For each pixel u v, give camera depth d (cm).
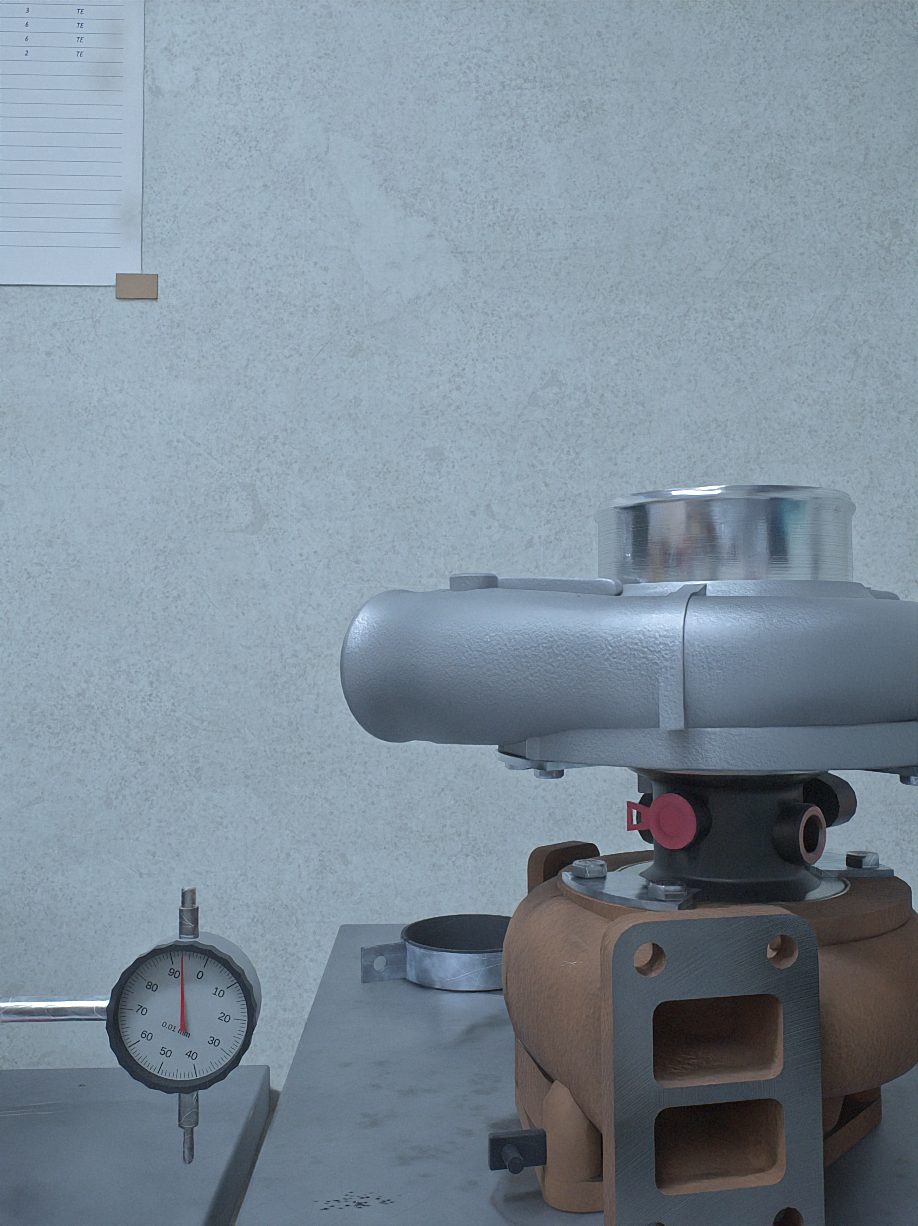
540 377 83.1
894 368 83.6
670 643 37.6
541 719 40.8
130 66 83.0
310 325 82.9
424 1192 40.9
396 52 83.6
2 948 81.1
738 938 36.2
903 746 38.3
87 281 82.5
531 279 83.3
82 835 81.5
